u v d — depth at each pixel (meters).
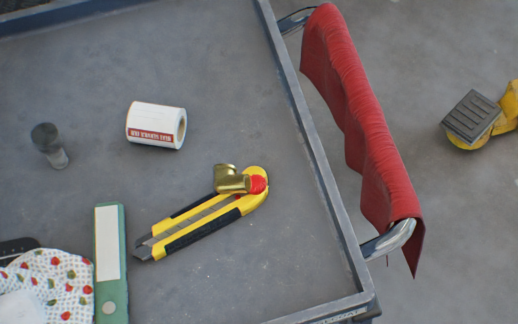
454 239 1.913
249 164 1.072
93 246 1.003
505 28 2.169
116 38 1.154
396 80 2.097
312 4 2.196
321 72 1.244
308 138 1.055
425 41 2.149
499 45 2.146
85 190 1.054
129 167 1.068
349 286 1.002
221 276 1.006
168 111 1.048
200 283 1.002
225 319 0.983
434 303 1.847
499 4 2.202
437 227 1.925
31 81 1.123
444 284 1.866
